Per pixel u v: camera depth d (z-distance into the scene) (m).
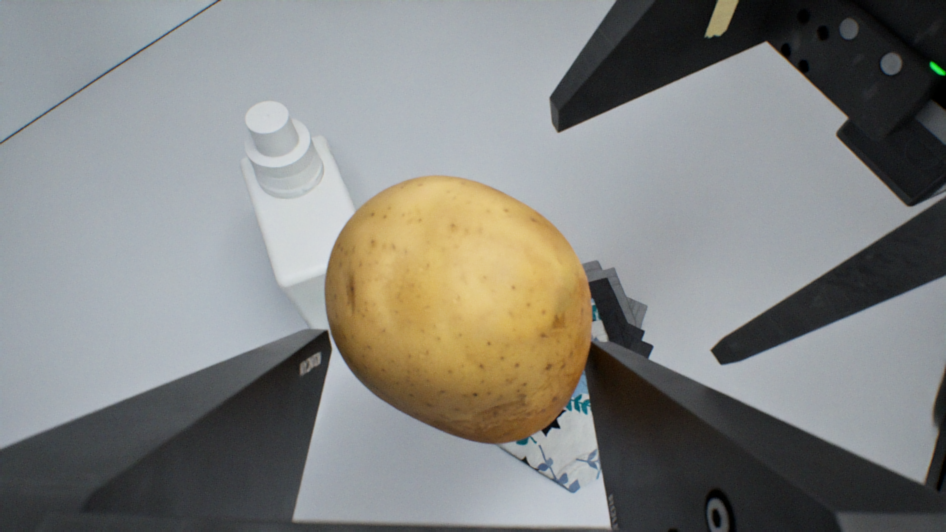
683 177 0.557
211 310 0.455
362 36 0.620
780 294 0.501
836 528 0.052
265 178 0.355
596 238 0.515
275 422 0.101
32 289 0.452
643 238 0.519
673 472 0.090
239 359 0.103
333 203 0.372
